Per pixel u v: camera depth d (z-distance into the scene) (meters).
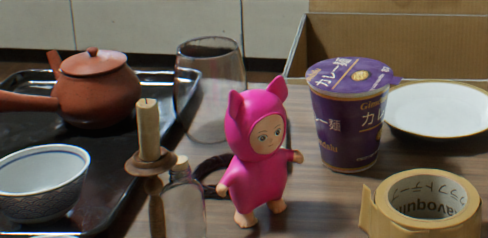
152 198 0.623
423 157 0.893
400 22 1.456
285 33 2.701
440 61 1.488
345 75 0.845
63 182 0.779
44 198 0.706
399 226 0.681
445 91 1.031
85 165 0.744
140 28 2.710
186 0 2.670
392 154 0.897
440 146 0.919
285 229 0.753
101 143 0.890
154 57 2.811
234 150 0.728
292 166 0.865
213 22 2.695
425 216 0.778
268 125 0.721
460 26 1.465
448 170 0.868
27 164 0.769
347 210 0.787
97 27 2.713
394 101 0.997
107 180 0.816
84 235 0.703
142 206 0.783
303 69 1.409
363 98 0.812
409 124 0.952
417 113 0.981
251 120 0.713
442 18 1.458
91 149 0.876
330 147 0.843
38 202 0.706
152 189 0.616
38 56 2.822
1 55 2.825
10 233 0.701
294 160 0.777
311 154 0.892
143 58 2.814
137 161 0.603
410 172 0.765
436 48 1.478
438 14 1.455
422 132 0.933
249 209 0.749
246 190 0.735
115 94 0.906
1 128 0.917
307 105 1.012
